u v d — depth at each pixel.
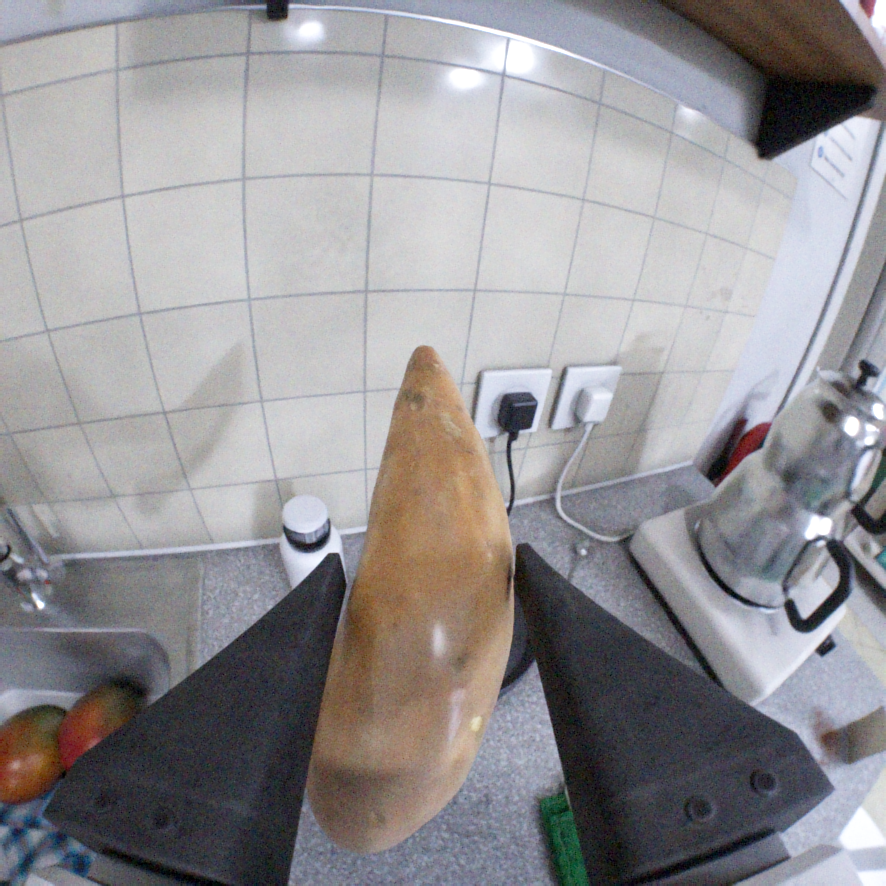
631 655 0.070
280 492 0.436
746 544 0.352
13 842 0.178
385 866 0.207
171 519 0.406
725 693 0.054
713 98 0.307
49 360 0.260
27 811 0.206
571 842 0.220
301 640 0.081
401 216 0.310
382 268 0.332
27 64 0.128
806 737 0.275
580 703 0.061
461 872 0.207
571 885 0.190
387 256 0.327
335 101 0.238
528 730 0.321
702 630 0.370
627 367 0.493
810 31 0.172
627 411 0.543
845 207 0.462
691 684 0.059
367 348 0.372
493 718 0.331
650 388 0.532
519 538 0.526
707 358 0.540
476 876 0.204
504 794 0.268
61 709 0.305
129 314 0.274
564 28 0.242
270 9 0.170
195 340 0.310
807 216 0.449
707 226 0.401
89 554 0.390
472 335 0.399
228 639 0.359
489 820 0.247
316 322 0.341
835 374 0.290
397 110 0.255
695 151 0.337
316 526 0.357
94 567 0.378
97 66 0.154
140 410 0.324
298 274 0.311
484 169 0.304
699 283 0.450
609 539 0.525
